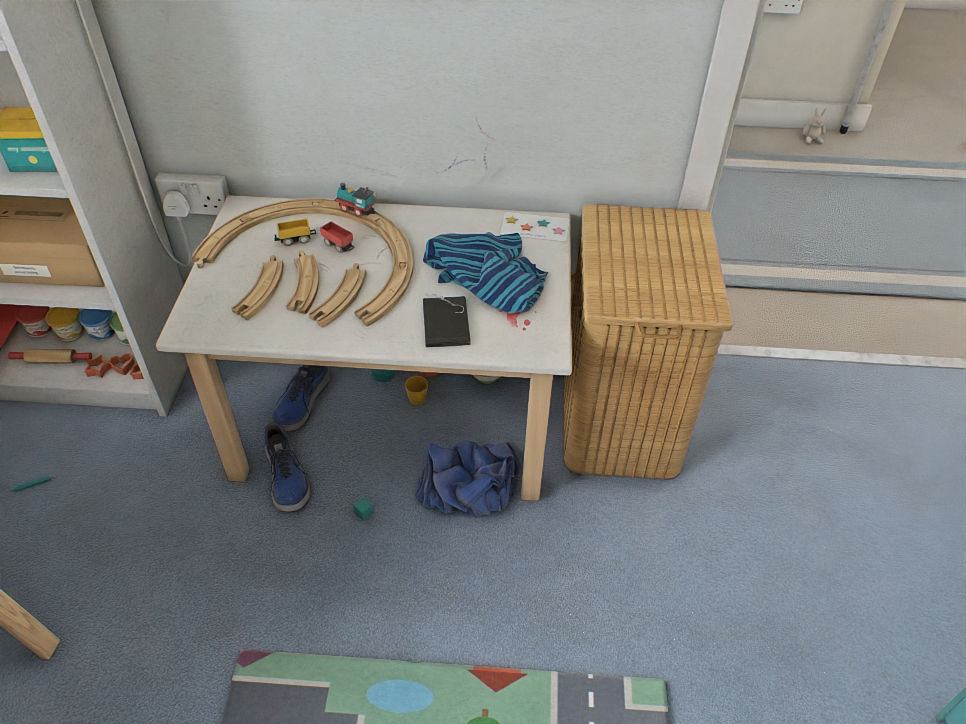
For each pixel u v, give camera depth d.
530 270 1.631
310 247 1.693
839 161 2.770
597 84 1.598
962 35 3.465
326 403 2.009
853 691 1.544
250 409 1.991
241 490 1.830
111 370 1.966
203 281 1.615
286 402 1.953
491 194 1.797
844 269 2.380
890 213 2.575
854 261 2.406
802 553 1.745
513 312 1.556
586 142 1.690
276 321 1.541
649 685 1.535
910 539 1.773
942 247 2.463
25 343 2.022
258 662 1.552
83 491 1.821
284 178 1.801
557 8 1.498
